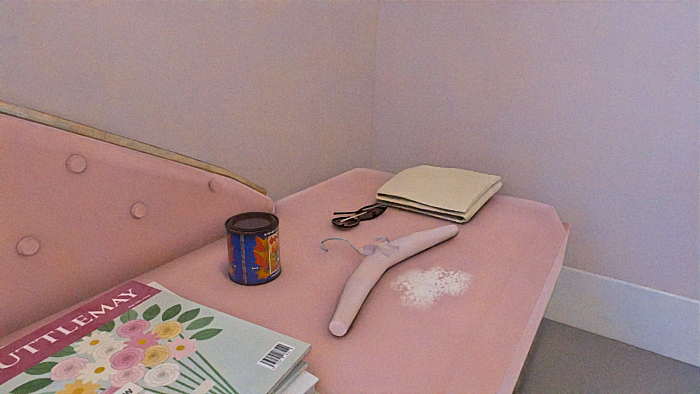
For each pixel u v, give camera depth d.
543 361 1.139
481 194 0.935
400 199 0.927
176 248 0.700
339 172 1.351
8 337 0.515
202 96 0.869
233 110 0.943
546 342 1.212
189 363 0.437
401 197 0.933
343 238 0.750
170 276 0.652
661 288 1.140
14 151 0.488
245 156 1.000
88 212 0.570
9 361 0.434
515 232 0.833
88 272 0.586
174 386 0.408
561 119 1.156
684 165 1.041
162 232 0.672
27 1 0.597
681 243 1.088
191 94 0.846
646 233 1.123
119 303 0.531
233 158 0.971
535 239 0.821
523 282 0.708
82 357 0.442
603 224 1.172
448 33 1.252
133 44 0.732
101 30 0.685
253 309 0.579
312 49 1.125
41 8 0.612
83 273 0.581
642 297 1.157
